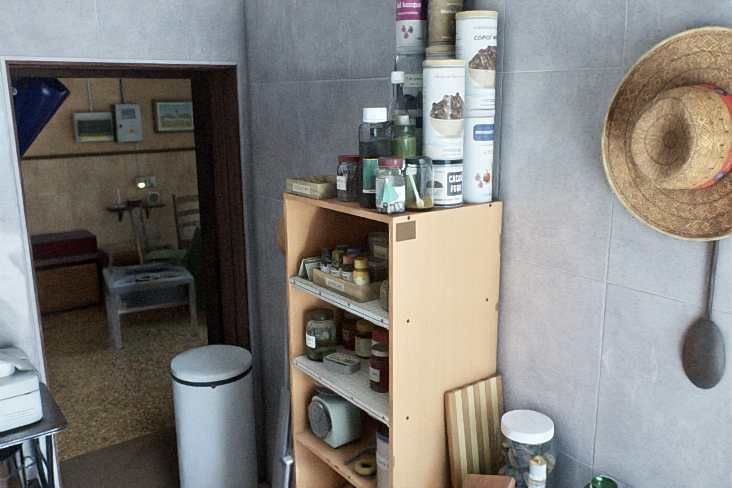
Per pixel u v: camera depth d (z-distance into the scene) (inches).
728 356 49.57
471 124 62.51
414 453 64.18
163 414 149.35
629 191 52.87
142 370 173.57
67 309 224.38
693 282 50.97
